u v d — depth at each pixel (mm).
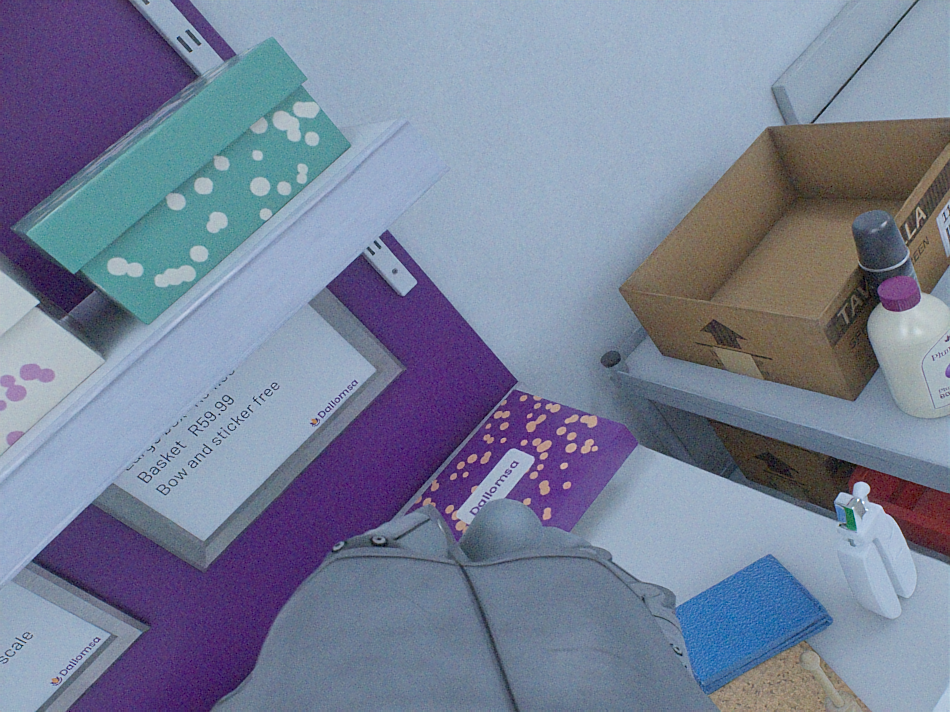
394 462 821
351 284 744
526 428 767
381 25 720
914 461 632
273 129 452
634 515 721
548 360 938
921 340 601
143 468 667
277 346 710
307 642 111
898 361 626
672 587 644
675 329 845
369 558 128
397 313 780
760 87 1045
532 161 855
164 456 675
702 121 995
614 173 929
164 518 684
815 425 731
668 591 195
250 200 453
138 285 426
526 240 875
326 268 446
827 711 481
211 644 747
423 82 757
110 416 401
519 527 199
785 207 993
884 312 618
